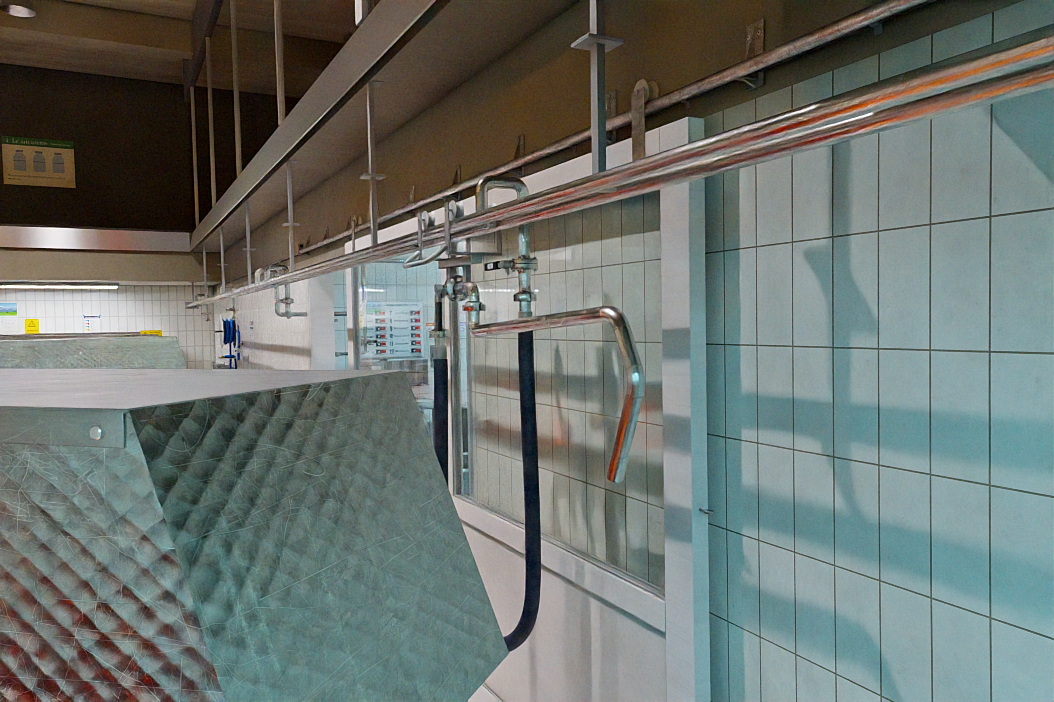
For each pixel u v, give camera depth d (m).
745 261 2.045
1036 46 0.944
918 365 1.616
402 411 1.003
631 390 1.807
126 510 0.630
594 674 2.615
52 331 12.090
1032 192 1.410
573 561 2.682
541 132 2.988
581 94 2.727
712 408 2.177
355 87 3.765
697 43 2.185
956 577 1.561
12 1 8.793
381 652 0.789
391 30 3.109
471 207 3.346
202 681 0.611
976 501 1.519
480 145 3.485
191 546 0.630
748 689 2.092
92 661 0.648
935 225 1.574
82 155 12.217
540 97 2.986
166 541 0.618
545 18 2.866
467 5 2.736
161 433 0.645
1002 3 1.448
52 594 0.660
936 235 1.572
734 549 2.119
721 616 2.175
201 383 0.874
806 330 1.873
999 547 1.483
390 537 0.876
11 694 0.679
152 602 0.625
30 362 4.252
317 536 0.768
